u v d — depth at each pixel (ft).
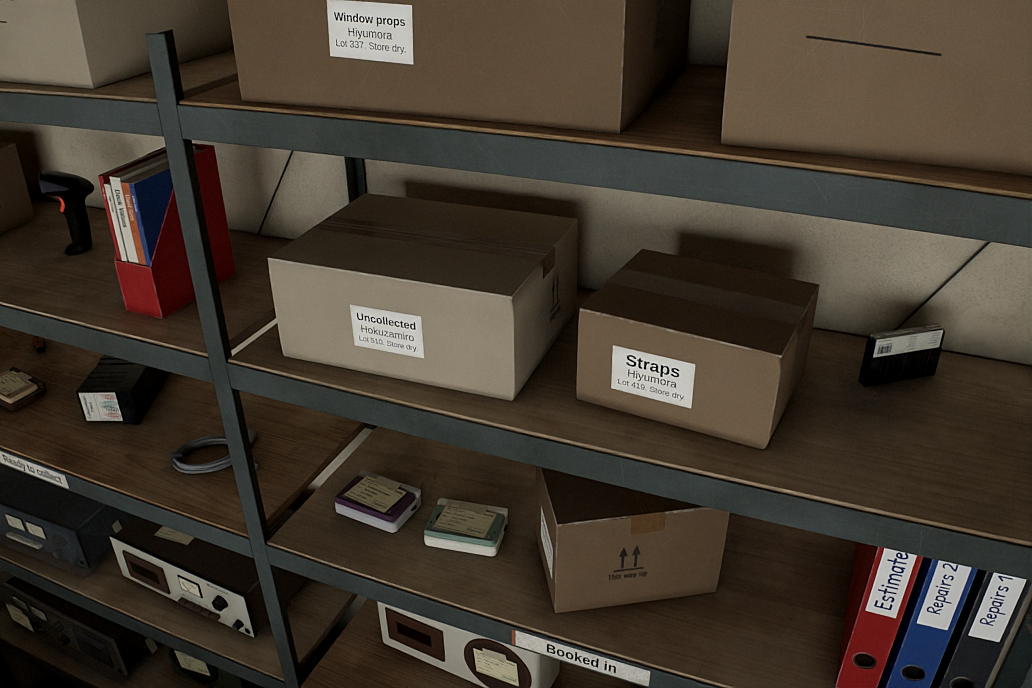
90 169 5.463
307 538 4.364
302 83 3.044
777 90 2.455
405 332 3.489
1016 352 3.647
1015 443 3.138
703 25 3.564
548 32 2.619
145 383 5.383
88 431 5.212
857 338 3.878
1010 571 2.720
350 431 5.198
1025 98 2.241
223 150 4.931
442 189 4.461
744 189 2.510
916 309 3.730
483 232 3.777
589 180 2.697
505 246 3.635
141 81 3.583
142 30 3.647
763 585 4.017
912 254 3.647
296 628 5.308
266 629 5.299
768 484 2.978
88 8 3.370
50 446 5.071
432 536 4.261
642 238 4.137
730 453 3.142
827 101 2.424
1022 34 2.169
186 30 3.874
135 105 3.314
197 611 5.294
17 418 5.339
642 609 3.909
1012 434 3.189
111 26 3.495
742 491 3.008
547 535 3.897
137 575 5.502
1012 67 2.216
